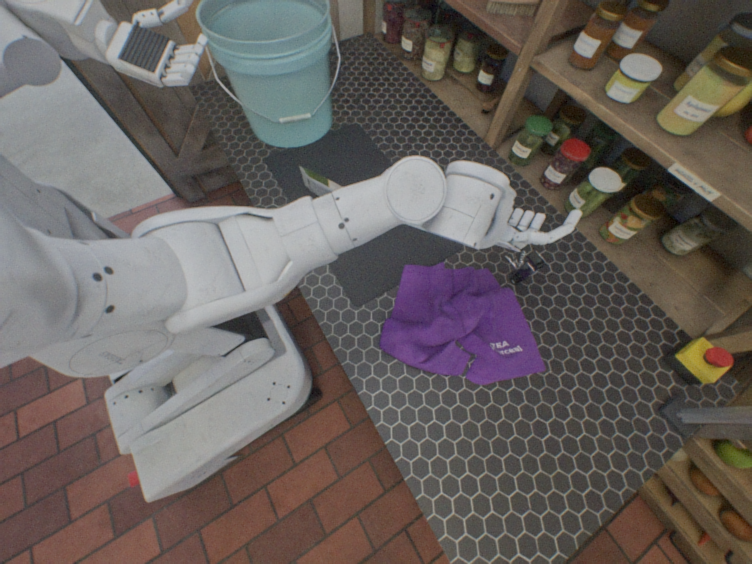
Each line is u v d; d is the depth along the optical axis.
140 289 0.270
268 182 0.841
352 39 1.152
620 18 0.675
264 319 1.150
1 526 1.059
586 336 0.677
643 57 0.690
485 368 0.625
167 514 1.086
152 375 0.926
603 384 0.634
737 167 0.643
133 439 0.850
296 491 1.126
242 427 0.873
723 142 0.675
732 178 0.629
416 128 0.951
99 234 0.495
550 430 0.594
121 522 1.073
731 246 0.912
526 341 0.662
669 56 0.816
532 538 0.521
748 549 0.864
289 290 0.406
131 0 0.976
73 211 0.444
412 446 0.575
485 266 0.746
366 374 0.629
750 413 0.485
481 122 1.159
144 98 1.206
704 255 0.929
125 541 1.051
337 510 1.105
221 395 0.908
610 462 0.573
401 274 0.727
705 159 0.650
